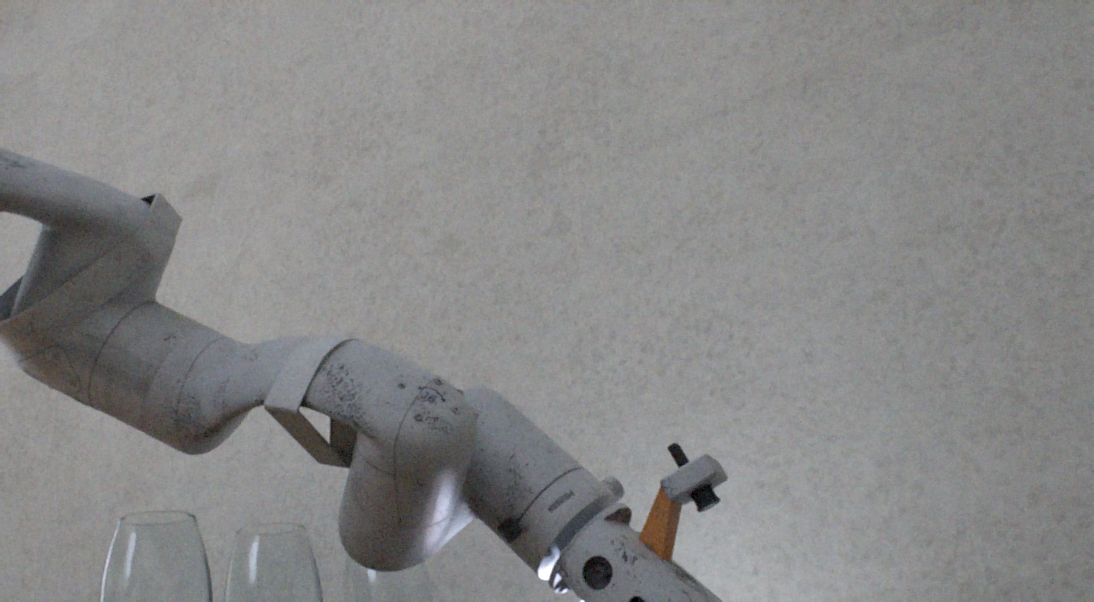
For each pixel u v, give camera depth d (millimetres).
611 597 702
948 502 888
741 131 1070
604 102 1174
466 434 709
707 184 1079
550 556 753
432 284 1263
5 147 1911
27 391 1709
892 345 941
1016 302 889
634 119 1147
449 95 1310
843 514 935
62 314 748
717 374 1030
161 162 1628
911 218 954
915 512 901
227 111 1560
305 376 705
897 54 993
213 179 1545
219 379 736
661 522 739
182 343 755
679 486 735
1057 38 914
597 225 1146
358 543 749
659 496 743
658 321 1079
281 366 716
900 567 899
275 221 1448
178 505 1442
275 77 1512
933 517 892
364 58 1413
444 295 1249
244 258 1469
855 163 994
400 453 692
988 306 901
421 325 1260
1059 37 913
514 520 745
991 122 931
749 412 1004
